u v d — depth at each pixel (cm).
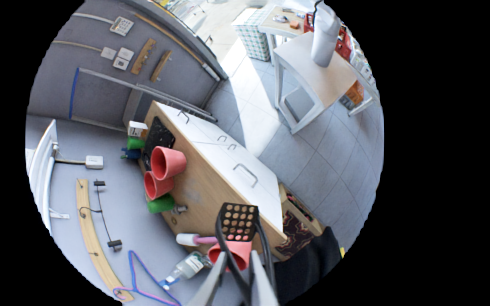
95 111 55.3
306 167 66.5
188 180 35.2
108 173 43.1
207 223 28.9
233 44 121.4
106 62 41.7
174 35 61.5
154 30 48.9
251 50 89.7
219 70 108.1
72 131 36.3
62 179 15.8
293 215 41.1
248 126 106.1
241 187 28.4
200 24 180.7
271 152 89.7
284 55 27.2
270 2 64.9
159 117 51.0
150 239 30.1
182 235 30.9
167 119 46.1
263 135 95.9
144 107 88.9
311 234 27.0
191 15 228.8
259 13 45.5
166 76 84.6
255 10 47.2
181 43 66.6
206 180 30.9
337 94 14.6
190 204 33.9
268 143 92.3
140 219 36.0
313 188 58.0
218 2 154.2
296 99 58.8
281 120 85.6
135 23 35.4
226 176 29.6
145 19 35.3
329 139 52.6
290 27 31.4
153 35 51.7
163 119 48.3
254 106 103.1
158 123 47.4
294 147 76.2
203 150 36.9
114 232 22.2
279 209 27.0
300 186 67.3
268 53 82.6
